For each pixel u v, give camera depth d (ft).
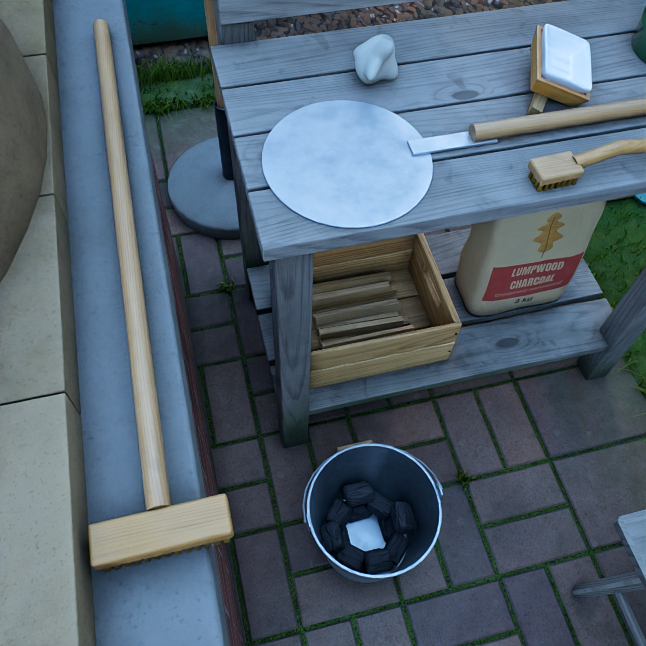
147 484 2.100
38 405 2.170
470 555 4.905
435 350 4.949
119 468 2.269
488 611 4.701
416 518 4.725
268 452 5.277
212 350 5.746
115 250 2.761
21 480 2.037
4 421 2.137
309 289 3.517
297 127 3.455
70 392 2.272
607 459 5.327
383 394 4.984
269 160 3.322
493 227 4.561
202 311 5.957
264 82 3.665
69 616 1.840
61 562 1.914
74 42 3.471
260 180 3.263
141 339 2.390
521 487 5.188
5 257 2.427
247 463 5.223
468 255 5.077
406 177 3.292
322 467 4.420
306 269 3.362
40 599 1.861
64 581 1.888
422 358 5.008
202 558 2.122
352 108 3.547
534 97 3.590
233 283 6.085
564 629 4.655
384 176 3.291
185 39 8.017
